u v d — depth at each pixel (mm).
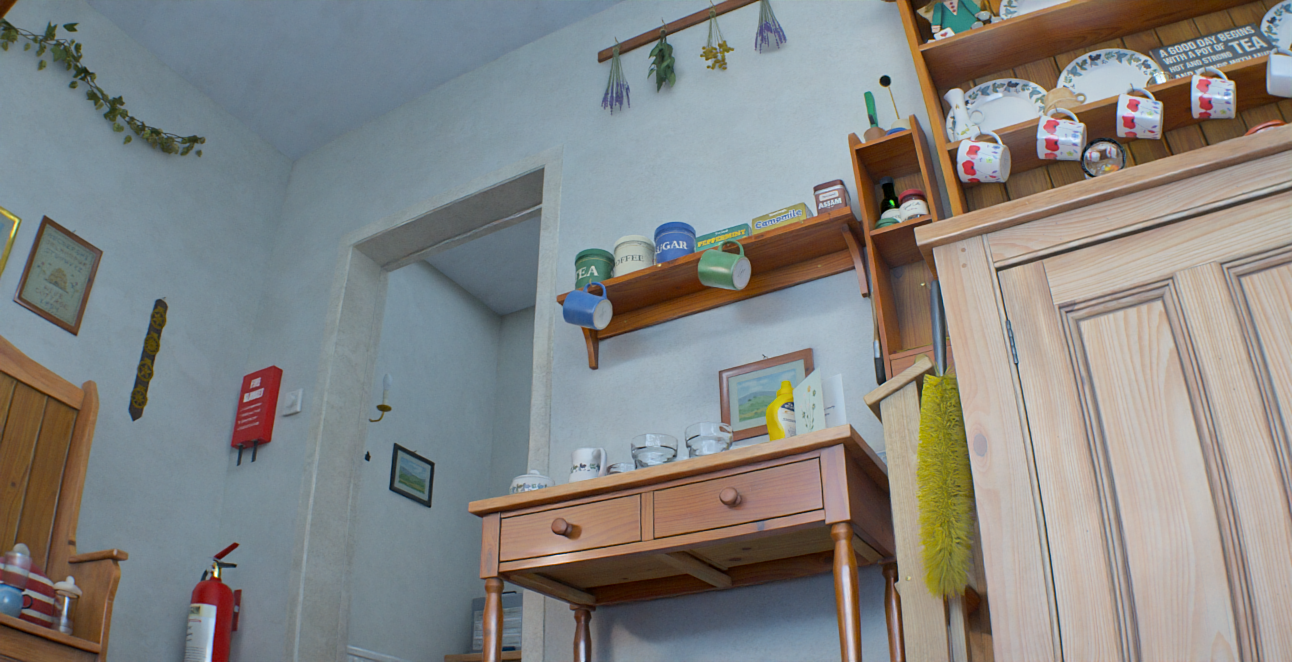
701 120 2565
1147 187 1237
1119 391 1159
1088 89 1936
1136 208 1238
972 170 1813
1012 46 2022
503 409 4534
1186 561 1017
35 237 2463
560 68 2999
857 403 1971
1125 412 1142
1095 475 1124
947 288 1349
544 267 2610
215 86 3242
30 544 2199
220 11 2911
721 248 2121
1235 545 982
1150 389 1136
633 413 2253
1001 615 1107
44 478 2303
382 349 3927
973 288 1327
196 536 2810
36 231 2479
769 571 1840
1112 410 1154
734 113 2514
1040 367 1224
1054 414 1185
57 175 2586
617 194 2602
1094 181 1270
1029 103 2007
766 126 2436
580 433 2307
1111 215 1256
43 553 2232
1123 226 1240
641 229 2498
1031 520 1141
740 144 2453
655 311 2330
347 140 3502
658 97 2696
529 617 2136
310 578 2607
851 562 1430
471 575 4068
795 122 2392
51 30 2563
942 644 1234
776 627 1841
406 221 3048
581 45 2999
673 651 1929
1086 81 1953
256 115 3407
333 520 2761
